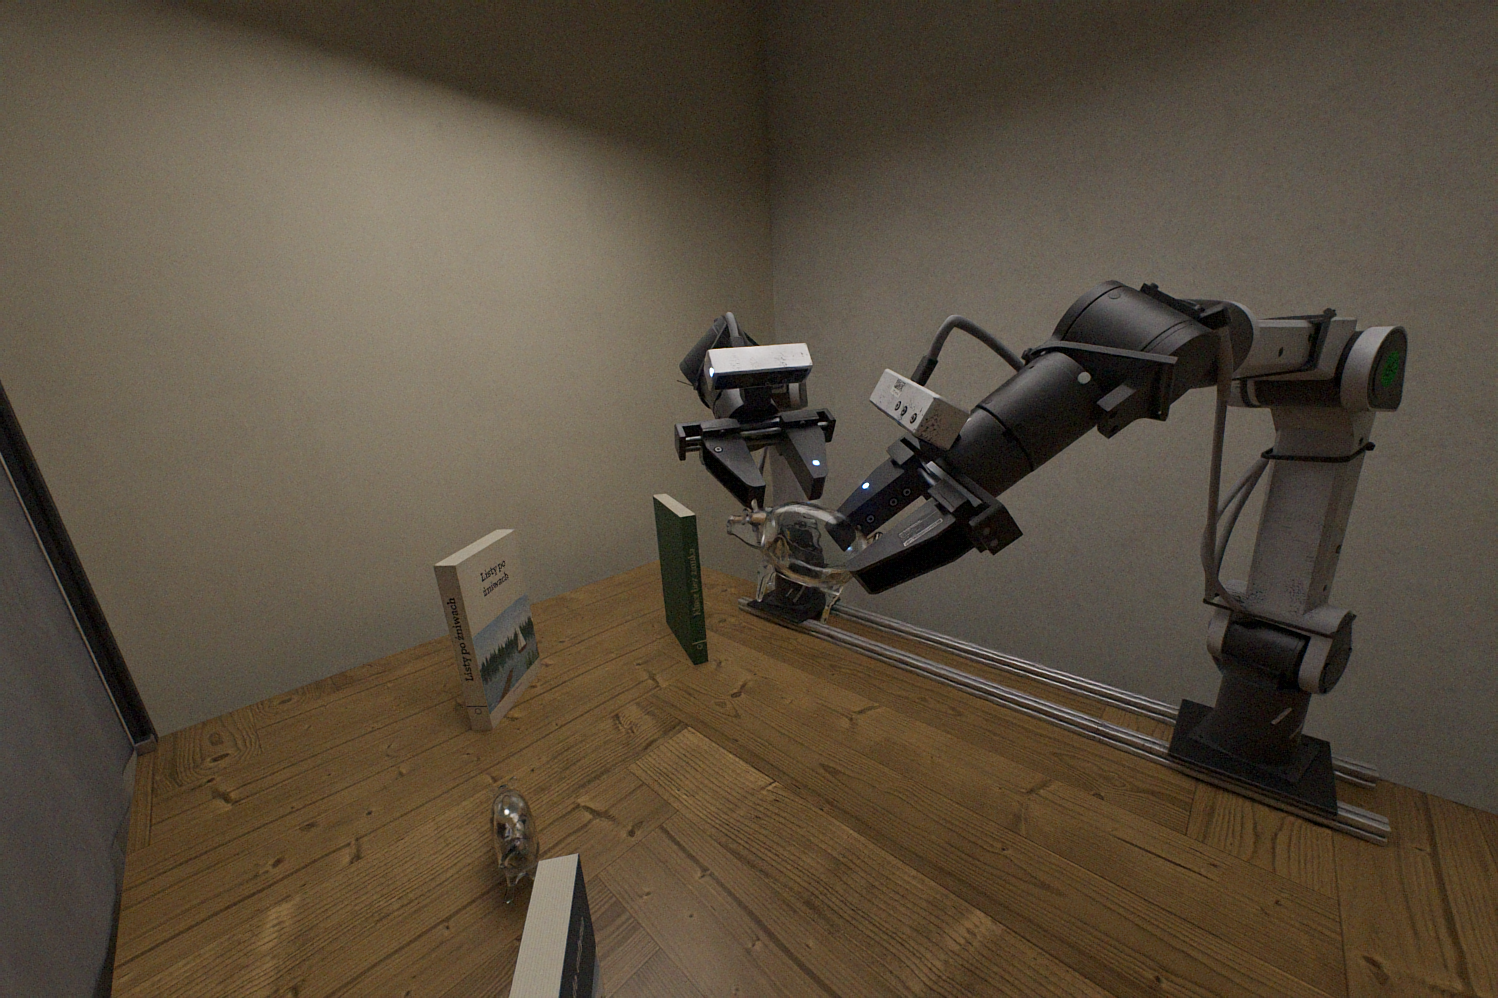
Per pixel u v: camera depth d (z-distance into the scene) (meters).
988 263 1.244
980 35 1.147
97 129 0.720
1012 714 0.703
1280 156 0.897
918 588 1.587
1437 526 0.876
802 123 1.482
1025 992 0.397
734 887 0.490
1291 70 0.866
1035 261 1.178
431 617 1.122
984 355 1.299
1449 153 0.784
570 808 0.591
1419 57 0.782
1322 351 0.391
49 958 0.385
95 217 0.731
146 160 0.754
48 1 0.677
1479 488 0.838
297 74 0.848
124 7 0.720
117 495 0.785
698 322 1.497
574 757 0.670
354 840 0.565
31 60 0.676
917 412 0.308
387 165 0.947
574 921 0.294
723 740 0.685
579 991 0.288
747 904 0.474
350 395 0.963
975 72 1.170
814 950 0.434
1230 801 0.551
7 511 0.601
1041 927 0.441
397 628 1.079
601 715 0.750
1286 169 0.896
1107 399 0.316
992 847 0.515
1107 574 1.229
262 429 0.886
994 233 1.220
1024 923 0.445
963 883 0.482
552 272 1.185
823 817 0.560
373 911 0.487
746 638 0.941
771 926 0.454
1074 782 0.587
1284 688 0.536
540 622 1.049
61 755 0.530
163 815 0.614
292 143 0.857
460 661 0.703
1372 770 0.558
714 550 1.689
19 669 0.506
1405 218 0.824
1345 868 0.475
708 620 1.017
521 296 1.146
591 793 0.611
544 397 1.218
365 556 1.019
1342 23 0.821
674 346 1.452
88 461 0.761
